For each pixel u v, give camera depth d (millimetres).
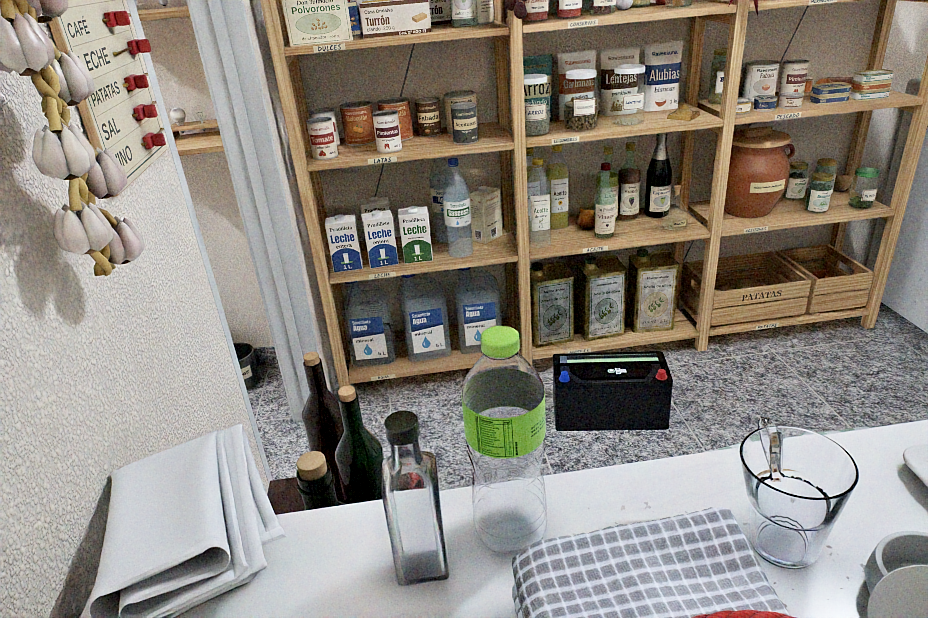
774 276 2548
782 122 2360
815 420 2028
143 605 496
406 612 518
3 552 492
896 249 2419
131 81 799
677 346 2448
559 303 2297
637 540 472
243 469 621
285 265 1946
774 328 2505
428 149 1963
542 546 474
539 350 2348
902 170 2176
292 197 1996
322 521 609
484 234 2222
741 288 2500
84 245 561
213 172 2197
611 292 2301
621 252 2529
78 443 615
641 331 2400
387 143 1947
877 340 2382
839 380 2194
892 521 560
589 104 1958
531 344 2302
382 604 526
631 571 454
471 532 584
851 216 2219
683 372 2301
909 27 2254
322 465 763
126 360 737
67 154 528
